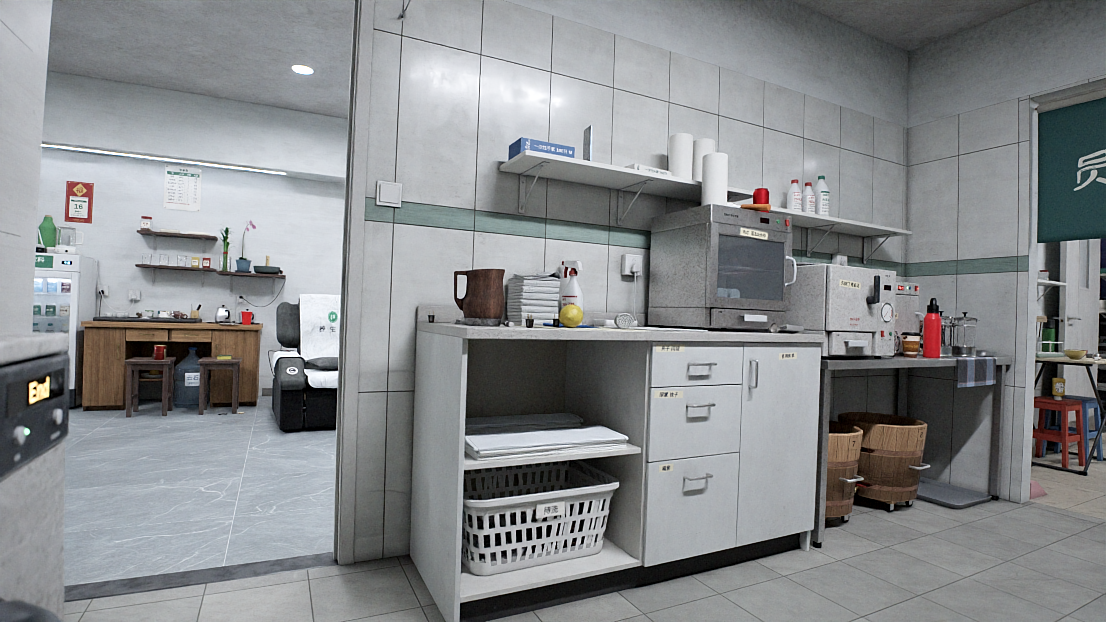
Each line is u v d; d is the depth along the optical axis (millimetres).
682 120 2548
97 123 4545
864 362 2238
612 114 2379
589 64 2323
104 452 3142
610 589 1769
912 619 1635
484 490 1985
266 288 5413
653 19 2476
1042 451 3794
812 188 2951
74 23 3622
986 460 2903
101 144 4561
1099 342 5381
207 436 3655
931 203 3211
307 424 3906
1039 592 1803
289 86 4680
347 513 1898
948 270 3116
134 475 2753
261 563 1869
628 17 2415
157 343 4947
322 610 1596
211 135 4932
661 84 2493
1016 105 2822
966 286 3027
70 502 2331
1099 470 3437
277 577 1781
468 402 2087
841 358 2305
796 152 2893
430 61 2020
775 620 1624
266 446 3465
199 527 2150
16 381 488
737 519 1944
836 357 2366
